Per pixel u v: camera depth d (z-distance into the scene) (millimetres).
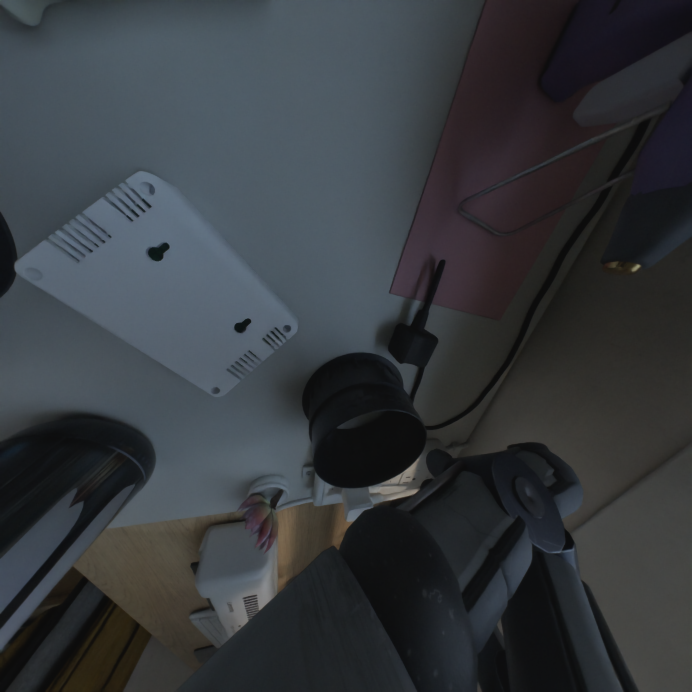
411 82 105
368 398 132
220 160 106
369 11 91
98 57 84
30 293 117
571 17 99
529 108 117
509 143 124
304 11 88
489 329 194
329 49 95
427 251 146
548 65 106
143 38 84
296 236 128
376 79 102
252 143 105
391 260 146
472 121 115
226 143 103
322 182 118
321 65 97
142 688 694
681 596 122
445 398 229
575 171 139
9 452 122
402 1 92
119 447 150
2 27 77
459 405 240
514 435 242
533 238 156
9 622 96
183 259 104
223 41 88
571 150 82
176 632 460
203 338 119
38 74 83
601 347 174
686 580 121
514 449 54
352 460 182
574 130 127
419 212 133
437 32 98
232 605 268
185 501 228
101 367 143
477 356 208
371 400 130
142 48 85
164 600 370
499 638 57
